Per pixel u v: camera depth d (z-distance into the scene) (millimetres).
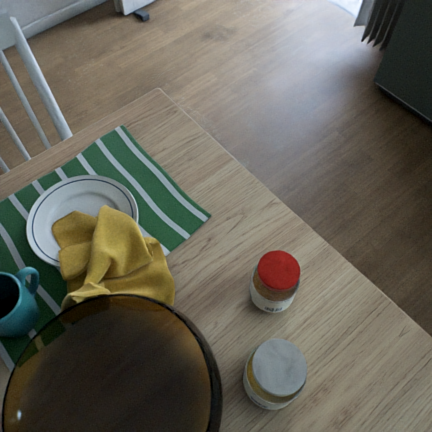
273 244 799
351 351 703
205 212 831
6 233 812
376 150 1850
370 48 2166
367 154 1840
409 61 1768
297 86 2042
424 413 657
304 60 2128
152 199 848
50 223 813
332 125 1922
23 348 707
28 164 894
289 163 1821
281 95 2015
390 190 1749
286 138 1888
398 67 1824
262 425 651
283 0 2360
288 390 563
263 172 1799
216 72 2093
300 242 801
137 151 906
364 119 1937
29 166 892
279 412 659
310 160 1828
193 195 855
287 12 2309
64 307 686
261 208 838
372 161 1822
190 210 834
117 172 881
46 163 895
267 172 1799
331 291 754
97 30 2247
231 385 679
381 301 745
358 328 722
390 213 1696
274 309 705
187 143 920
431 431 644
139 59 2140
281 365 578
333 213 1698
